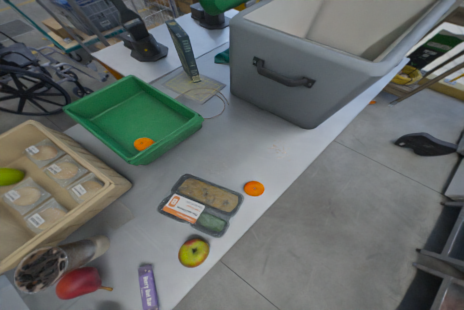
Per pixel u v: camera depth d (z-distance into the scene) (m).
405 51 0.297
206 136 0.513
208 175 0.457
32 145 0.430
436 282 1.015
